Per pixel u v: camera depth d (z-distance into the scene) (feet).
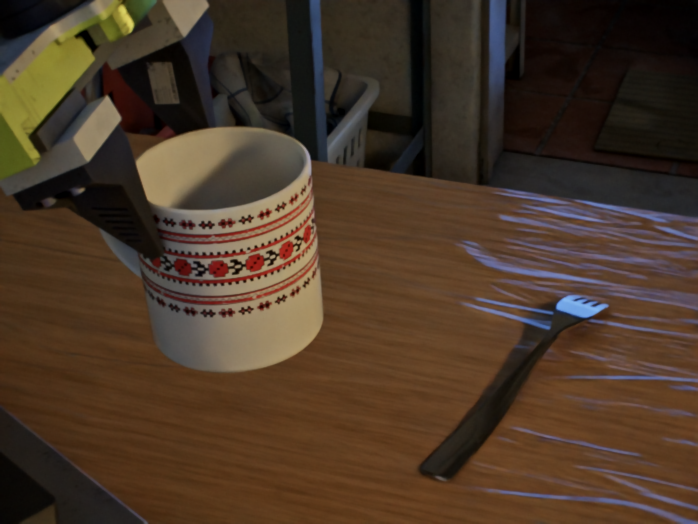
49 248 3.374
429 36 9.411
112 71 9.925
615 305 3.101
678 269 3.208
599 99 11.089
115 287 3.228
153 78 2.216
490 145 9.960
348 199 3.512
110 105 1.941
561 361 2.944
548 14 12.444
